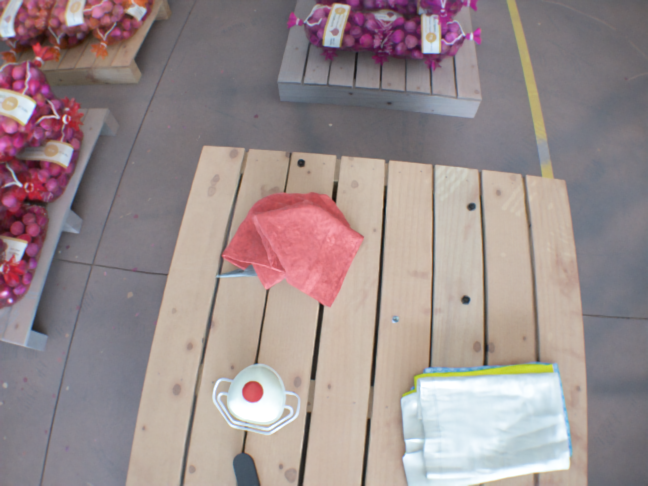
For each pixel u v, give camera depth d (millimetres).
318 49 2032
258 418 798
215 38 2297
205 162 1081
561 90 2092
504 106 2042
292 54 2020
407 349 877
